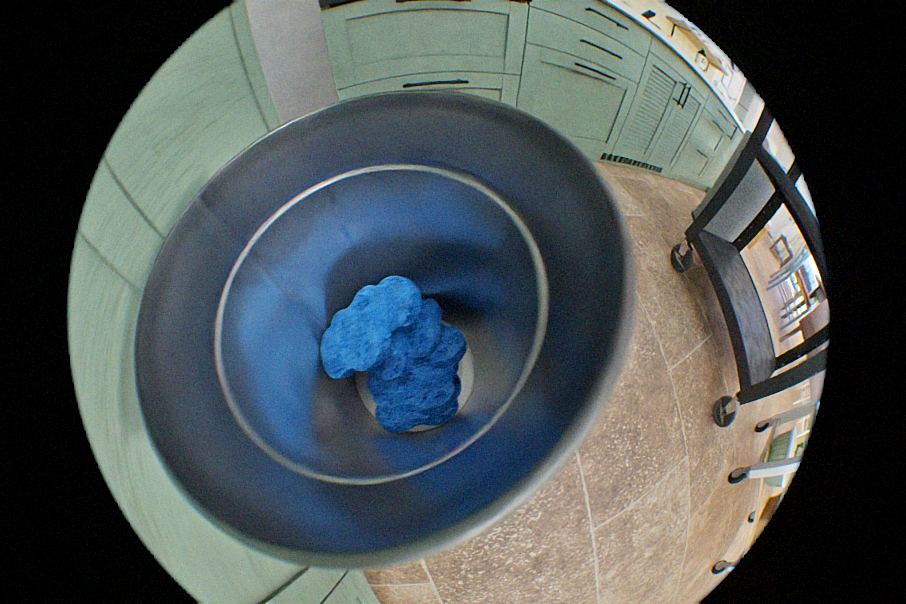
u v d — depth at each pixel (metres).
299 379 0.278
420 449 0.199
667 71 0.275
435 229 0.309
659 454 0.401
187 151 0.107
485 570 0.317
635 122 0.622
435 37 0.342
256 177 0.159
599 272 0.083
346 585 0.180
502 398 0.151
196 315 0.124
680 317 0.570
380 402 0.395
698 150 0.658
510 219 0.198
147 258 0.082
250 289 0.206
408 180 0.246
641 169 0.975
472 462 0.078
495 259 0.260
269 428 0.144
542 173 0.135
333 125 0.169
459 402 0.489
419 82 0.485
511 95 0.566
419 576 0.309
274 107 0.289
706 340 0.530
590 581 0.254
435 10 0.246
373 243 0.343
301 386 0.273
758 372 0.270
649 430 0.436
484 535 0.363
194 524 0.053
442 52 0.397
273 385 0.210
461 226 0.277
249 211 0.174
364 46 0.323
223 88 0.116
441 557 0.338
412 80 0.473
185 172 0.117
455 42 0.366
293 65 0.484
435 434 0.305
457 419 0.340
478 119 0.150
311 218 0.251
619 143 0.757
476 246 0.283
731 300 0.383
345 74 0.390
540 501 0.393
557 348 0.102
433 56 0.404
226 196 0.139
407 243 0.352
